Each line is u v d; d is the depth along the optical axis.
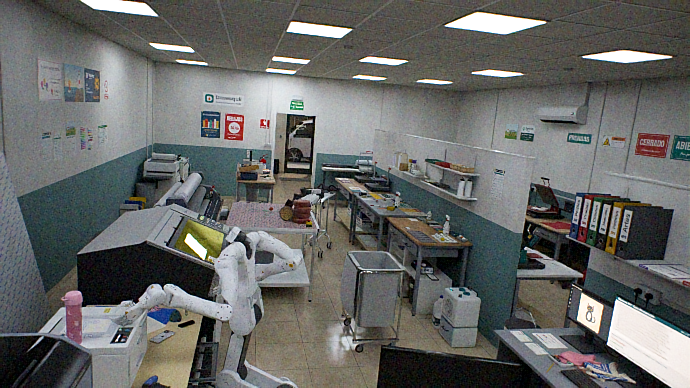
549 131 8.005
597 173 6.871
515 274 4.394
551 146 7.936
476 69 6.608
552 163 7.891
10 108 3.916
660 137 5.841
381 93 10.942
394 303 4.271
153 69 9.539
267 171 9.409
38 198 4.519
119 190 7.412
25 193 4.248
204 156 10.359
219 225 4.342
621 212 2.750
